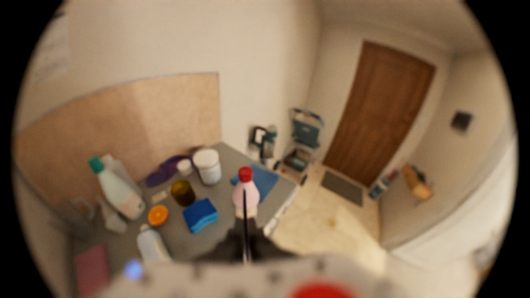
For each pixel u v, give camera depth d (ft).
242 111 2.652
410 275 1.505
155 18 0.587
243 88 2.335
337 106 5.060
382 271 2.066
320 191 5.270
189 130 1.765
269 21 1.780
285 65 3.059
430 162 2.080
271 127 2.686
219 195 1.399
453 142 1.175
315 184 5.631
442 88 1.483
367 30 2.511
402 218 2.539
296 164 5.579
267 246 0.197
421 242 1.569
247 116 2.870
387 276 1.861
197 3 0.781
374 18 1.969
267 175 1.738
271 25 1.883
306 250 3.103
